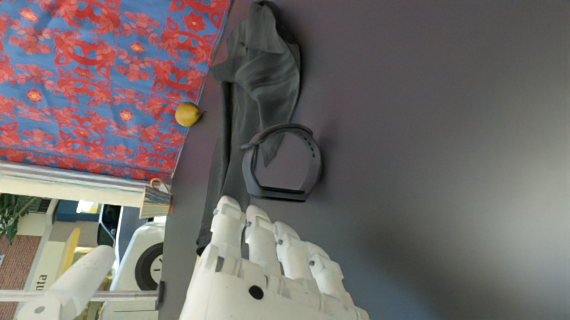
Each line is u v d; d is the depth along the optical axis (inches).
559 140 4.34
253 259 5.36
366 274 7.24
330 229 8.79
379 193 7.35
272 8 15.22
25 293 27.44
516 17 5.17
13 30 25.62
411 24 7.38
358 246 7.66
